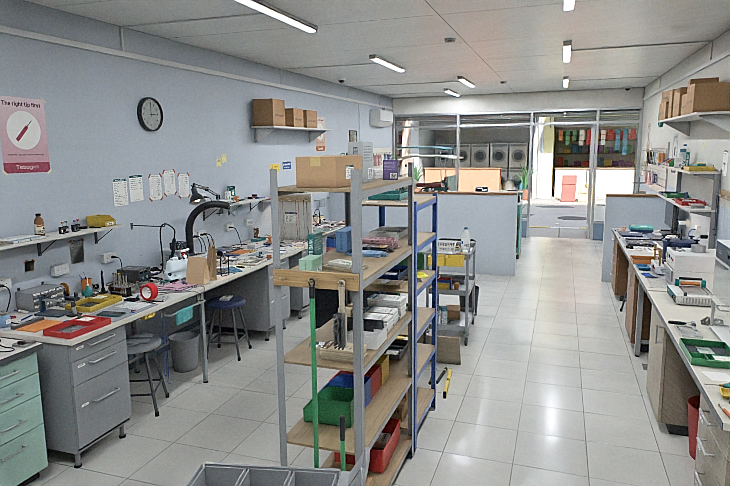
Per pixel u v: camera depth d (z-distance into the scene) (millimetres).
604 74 8061
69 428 3228
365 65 6772
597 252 9463
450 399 4089
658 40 5416
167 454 3413
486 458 3321
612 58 6526
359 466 1321
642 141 9959
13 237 3599
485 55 6140
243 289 5344
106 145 4368
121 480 3156
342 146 9027
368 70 7229
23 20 3672
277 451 3425
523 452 3381
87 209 4219
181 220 5264
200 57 5439
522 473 3168
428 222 8142
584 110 10346
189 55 5280
